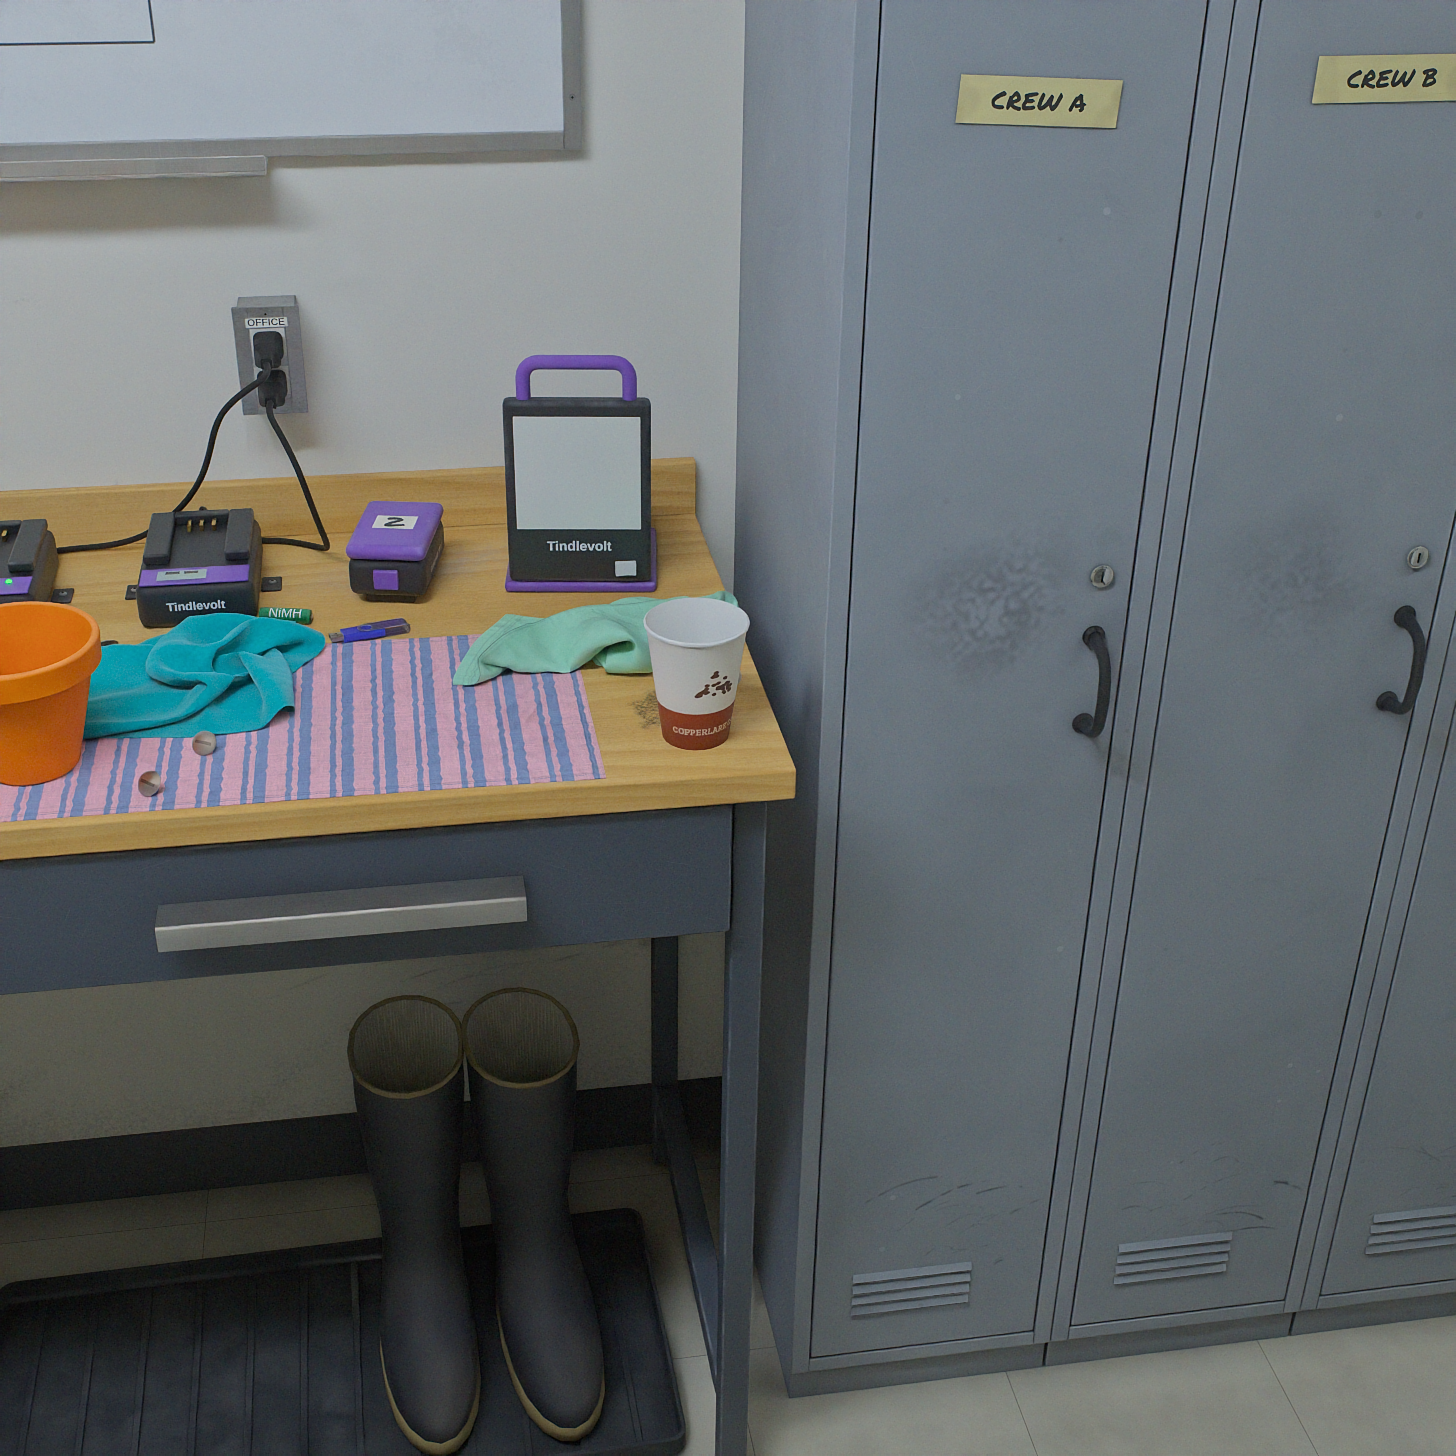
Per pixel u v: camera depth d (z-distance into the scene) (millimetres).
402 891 1617
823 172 1578
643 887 1668
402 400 1998
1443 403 1687
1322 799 1878
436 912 1604
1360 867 1927
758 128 1836
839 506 1638
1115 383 1625
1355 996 2011
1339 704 1826
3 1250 2360
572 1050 2108
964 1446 2126
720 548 2141
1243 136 1540
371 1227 2403
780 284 1784
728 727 1663
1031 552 1690
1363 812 1894
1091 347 1605
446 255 1933
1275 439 1676
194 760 1623
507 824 1614
